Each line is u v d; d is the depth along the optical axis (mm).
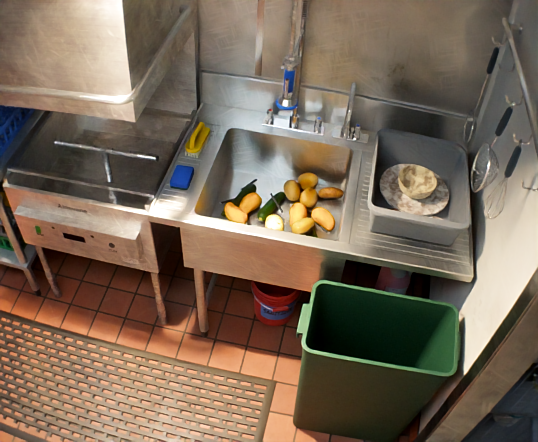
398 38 2024
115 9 1420
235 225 1976
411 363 2248
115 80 1609
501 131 1569
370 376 1859
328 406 2124
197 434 2341
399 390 1903
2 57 1609
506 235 1648
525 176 1547
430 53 2038
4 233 2497
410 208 2038
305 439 2351
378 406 2041
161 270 2907
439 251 1950
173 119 2524
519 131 1662
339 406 2105
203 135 2225
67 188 2406
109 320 2692
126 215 2084
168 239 2380
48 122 2367
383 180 2121
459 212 1962
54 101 1717
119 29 1469
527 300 1338
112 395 2421
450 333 1916
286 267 2059
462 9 1863
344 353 2285
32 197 2129
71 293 2779
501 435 2321
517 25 1714
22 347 2549
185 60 2238
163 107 2450
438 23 1933
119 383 2464
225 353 2615
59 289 2718
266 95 2335
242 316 2753
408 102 2237
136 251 2164
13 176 2164
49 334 2612
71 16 1457
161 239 2276
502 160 1821
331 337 2217
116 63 1561
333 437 2361
